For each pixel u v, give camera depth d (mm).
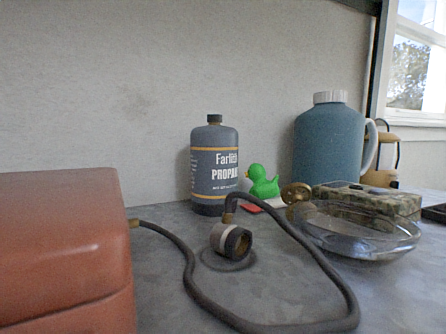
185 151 530
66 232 121
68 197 188
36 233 119
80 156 437
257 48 572
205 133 402
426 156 1067
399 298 212
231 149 415
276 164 658
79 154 435
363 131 521
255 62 576
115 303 123
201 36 505
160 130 497
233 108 568
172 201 523
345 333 175
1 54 365
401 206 327
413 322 185
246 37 554
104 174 295
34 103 393
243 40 552
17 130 389
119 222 136
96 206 165
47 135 408
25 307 102
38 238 114
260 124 612
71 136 425
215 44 522
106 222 135
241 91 571
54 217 142
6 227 127
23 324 104
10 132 385
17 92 381
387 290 223
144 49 457
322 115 511
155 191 513
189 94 513
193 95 518
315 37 651
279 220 251
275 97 620
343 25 694
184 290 224
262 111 608
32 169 406
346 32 704
